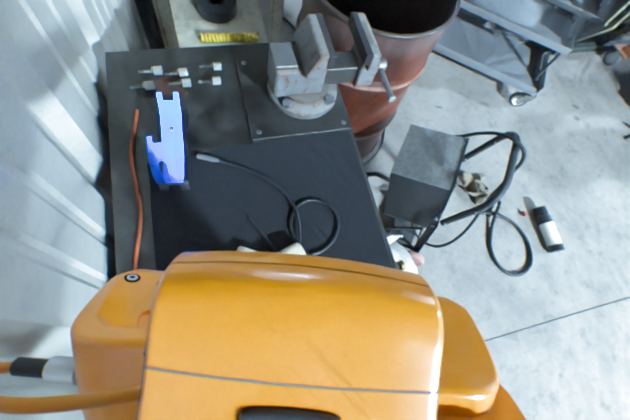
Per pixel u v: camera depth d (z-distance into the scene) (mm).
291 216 607
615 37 2194
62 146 520
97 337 135
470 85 2015
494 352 1457
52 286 382
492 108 1975
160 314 71
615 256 1733
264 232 595
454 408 142
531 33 1675
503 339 1484
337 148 681
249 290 72
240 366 71
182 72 674
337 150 679
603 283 1664
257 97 690
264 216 605
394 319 72
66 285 414
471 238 1641
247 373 71
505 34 2038
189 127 648
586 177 1896
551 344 1509
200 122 656
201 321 71
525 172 1841
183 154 602
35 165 390
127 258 545
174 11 1652
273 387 71
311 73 596
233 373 71
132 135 618
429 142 1202
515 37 2043
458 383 144
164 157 499
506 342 1481
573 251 1705
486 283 1568
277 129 669
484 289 1556
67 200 457
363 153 1545
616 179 1925
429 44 1009
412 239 1521
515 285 1587
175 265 77
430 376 73
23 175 370
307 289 73
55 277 392
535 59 2003
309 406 72
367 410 73
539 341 1506
